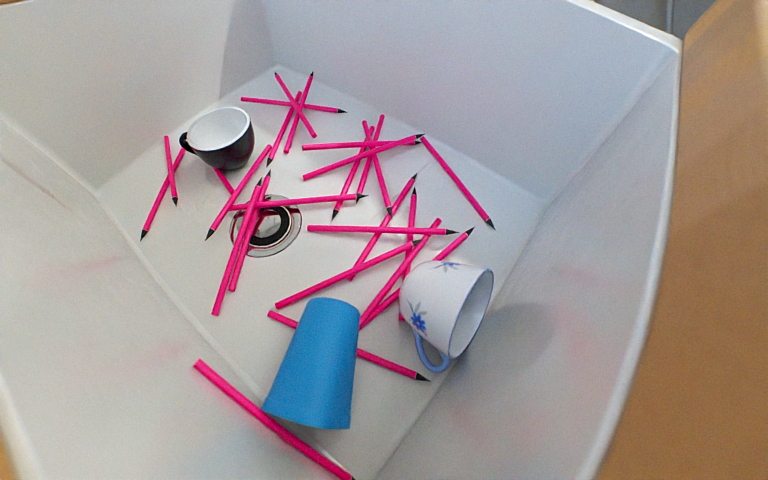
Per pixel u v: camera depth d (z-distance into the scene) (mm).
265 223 339
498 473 87
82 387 88
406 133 415
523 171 348
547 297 158
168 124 407
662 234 85
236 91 467
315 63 443
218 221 316
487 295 271
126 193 367
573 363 92
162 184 373
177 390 148
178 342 211
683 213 80
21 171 183
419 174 379
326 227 329
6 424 57
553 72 243
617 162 176
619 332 78
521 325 169
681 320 58
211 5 346
